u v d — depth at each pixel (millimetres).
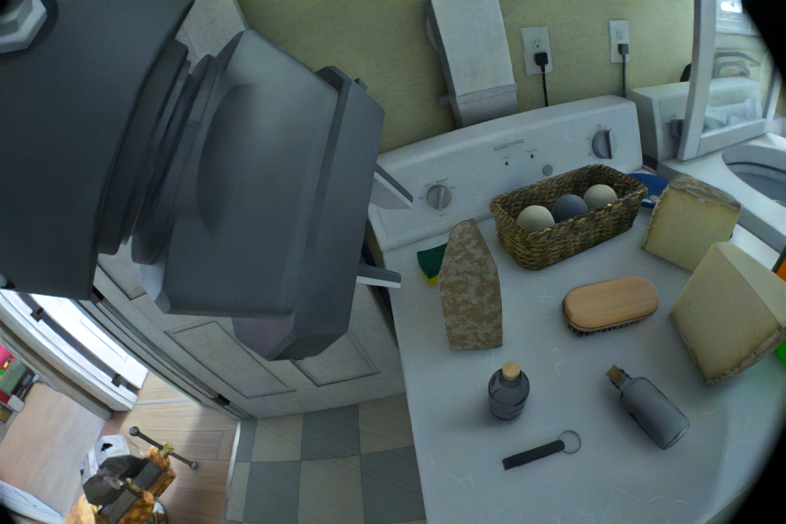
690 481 115
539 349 295
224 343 896
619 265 330
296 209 79
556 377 260
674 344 214
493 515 180
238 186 63
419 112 618
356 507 854
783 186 321
